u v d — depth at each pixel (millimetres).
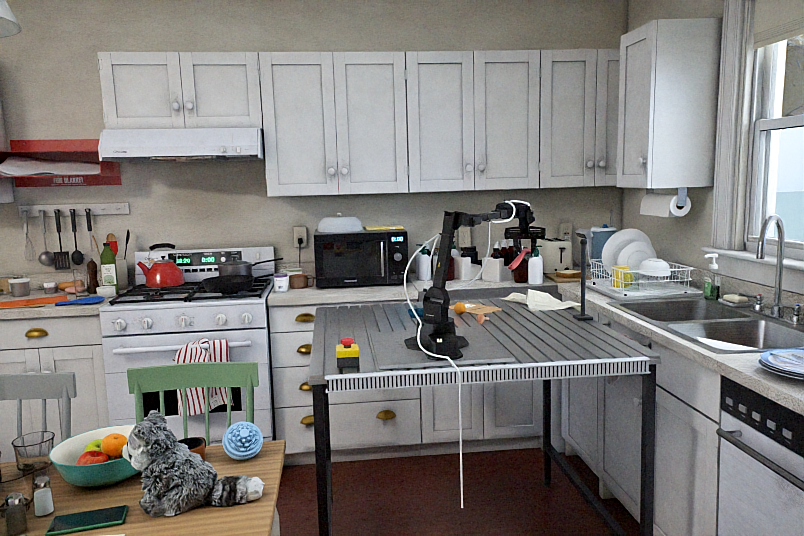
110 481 1575
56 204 3575
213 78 3274
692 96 2906
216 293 3401
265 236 3720
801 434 1645
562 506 2908
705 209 3062
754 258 2650
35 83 3480
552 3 3712
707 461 2069
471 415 3383
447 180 3465
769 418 1760
